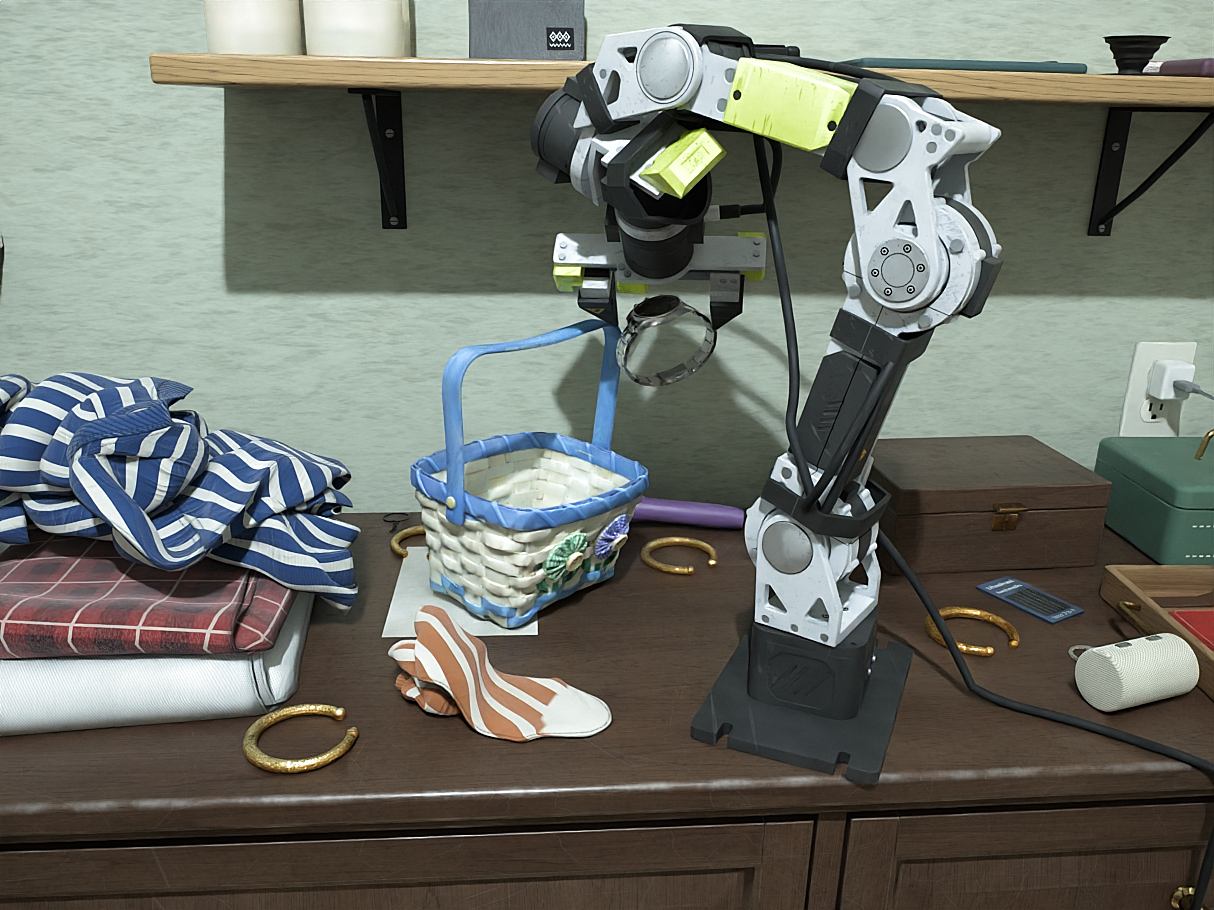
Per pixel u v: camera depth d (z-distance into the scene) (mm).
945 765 667
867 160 576
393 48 776
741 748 677
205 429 837
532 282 1026
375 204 988
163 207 973
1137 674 711
